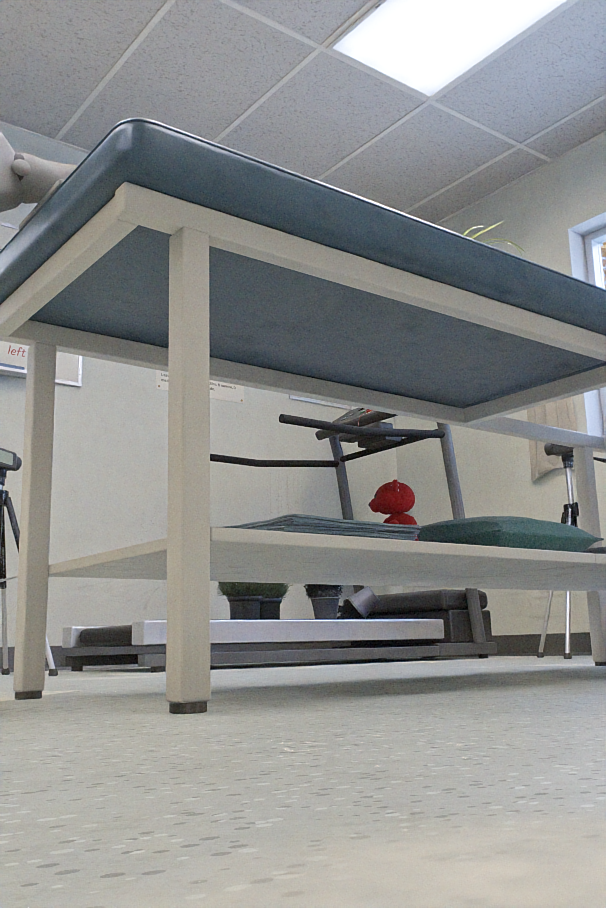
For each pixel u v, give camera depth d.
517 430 2.303
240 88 3.731
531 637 4.160
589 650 3.900
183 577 1.030
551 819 0.359
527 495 4.273
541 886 0.260
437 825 0.353
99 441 3.942
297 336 1.655
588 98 3.863
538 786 0.441
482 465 4.525
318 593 3.581
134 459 4.032
